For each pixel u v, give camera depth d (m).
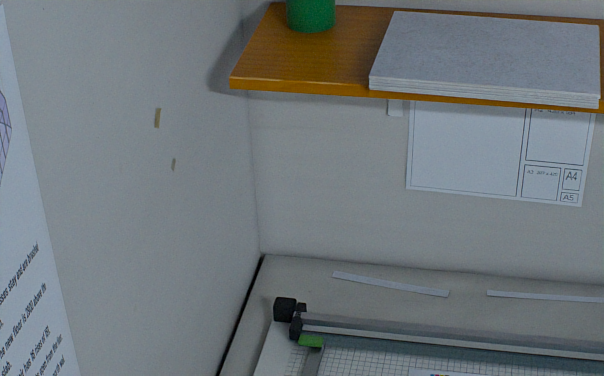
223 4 1.522
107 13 1.089
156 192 1.295
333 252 1.858
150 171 1.266
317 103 1.691
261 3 1.611
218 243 1.603
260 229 1.864
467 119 1.646
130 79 1.173
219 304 1.637
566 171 1.657
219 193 1.586
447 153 1.687
